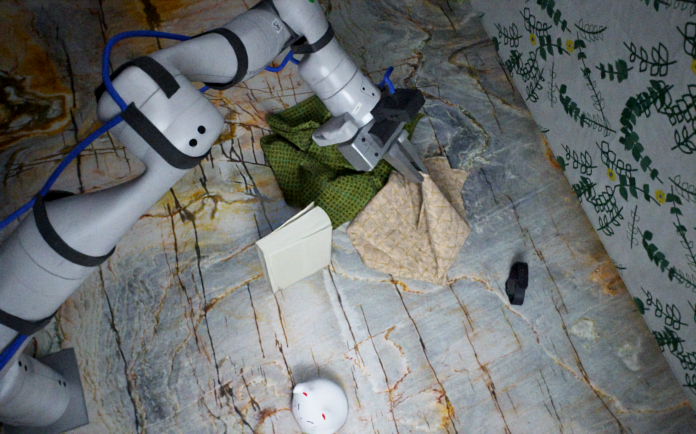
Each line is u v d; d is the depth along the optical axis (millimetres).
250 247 1199
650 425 1084
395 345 1132
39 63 1352
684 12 843
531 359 1124
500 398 1099
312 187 1242
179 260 1189
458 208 1204
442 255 1121
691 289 1002
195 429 1076
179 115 647
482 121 1306
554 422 1085
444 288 1172
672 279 1040
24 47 1367
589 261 1194
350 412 1088
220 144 1282
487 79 1344
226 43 766
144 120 638
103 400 1093
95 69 1347
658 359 1126
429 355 1126
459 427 1081
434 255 1133
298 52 930
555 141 1257
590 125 1126
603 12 999
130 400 1093
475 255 1196
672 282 1042
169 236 1207
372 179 1219
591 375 1115
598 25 1020
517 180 1256
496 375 1114
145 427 1077
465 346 1132
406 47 1373
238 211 1227
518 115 1312
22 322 739
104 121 658
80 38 1377
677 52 877
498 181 1255
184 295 1164
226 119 1303
